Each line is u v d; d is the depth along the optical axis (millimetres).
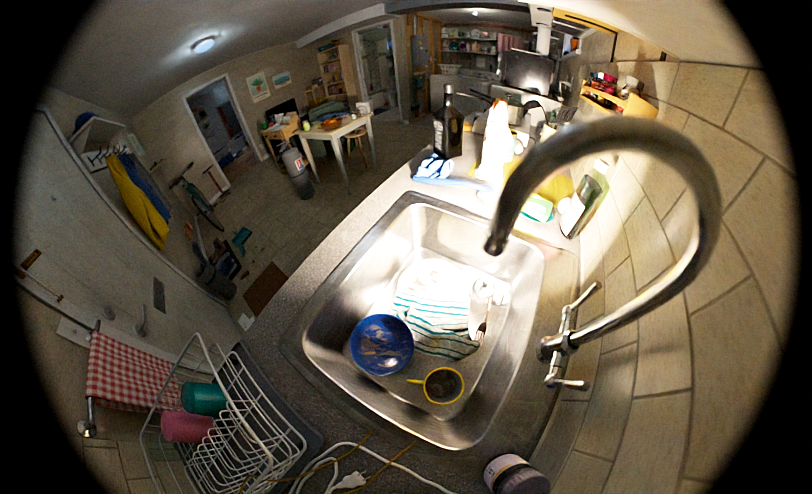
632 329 128
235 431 163
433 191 558
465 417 292
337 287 386
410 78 2871
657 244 124
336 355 412
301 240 1709
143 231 538
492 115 437
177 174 1702
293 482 122
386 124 3486
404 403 349
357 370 417
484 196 506
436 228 559
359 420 221
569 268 360
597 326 151
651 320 100
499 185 563
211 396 158
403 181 599
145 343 209
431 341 436
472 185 507
